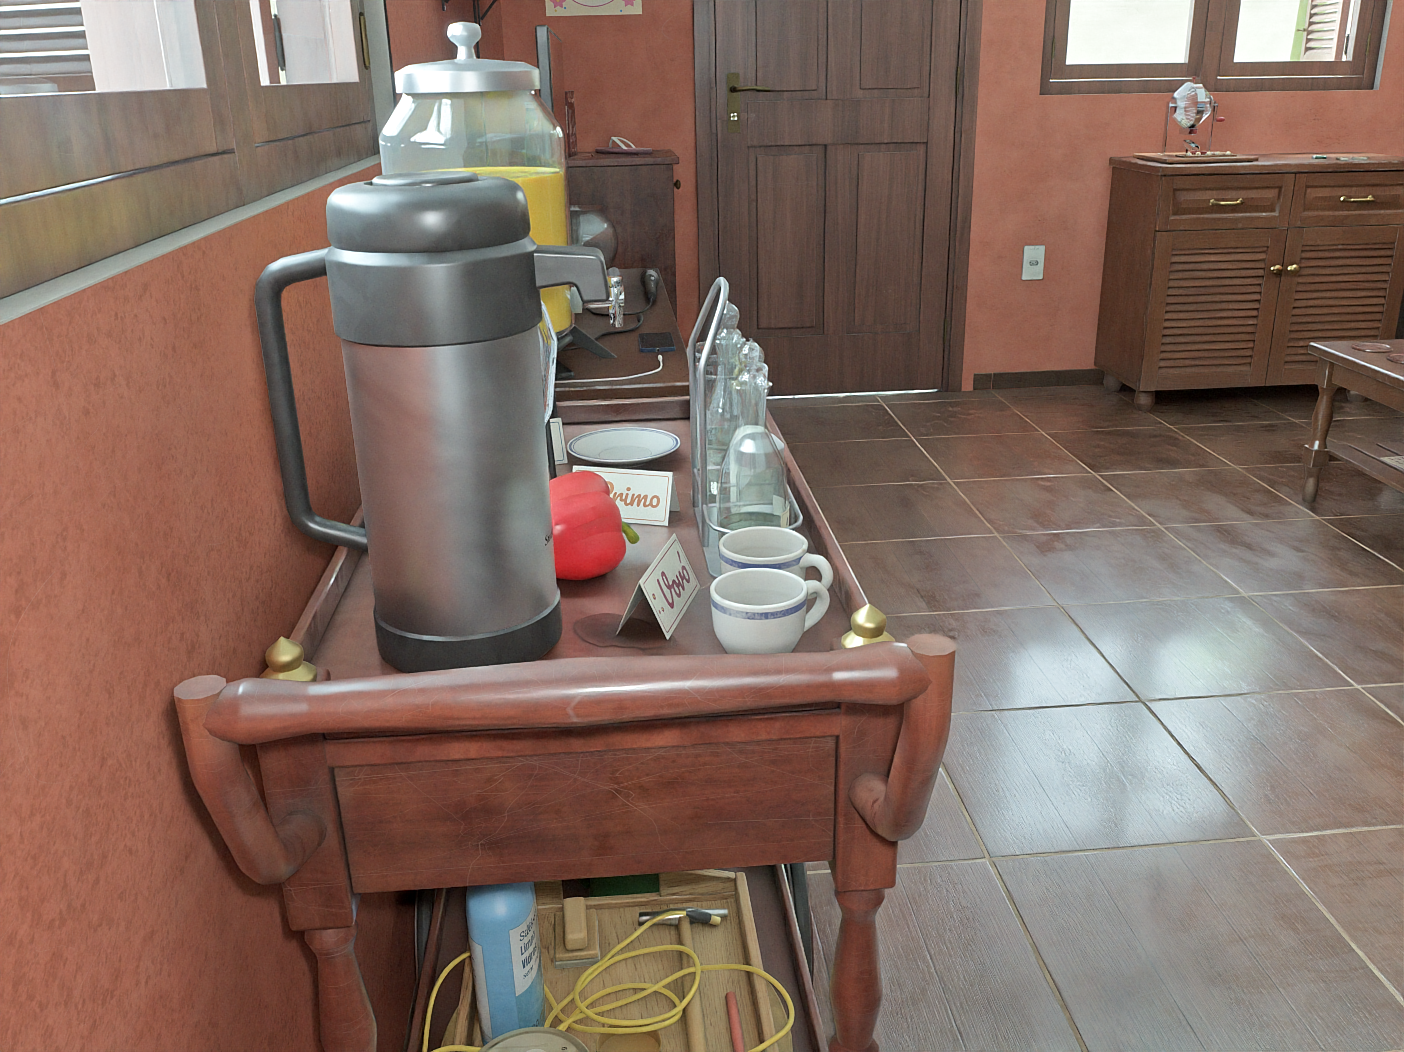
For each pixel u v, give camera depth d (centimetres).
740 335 414.5
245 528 88.1
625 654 78.7
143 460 69.4
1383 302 387.5
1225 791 191.0
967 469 345.7
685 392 220.7
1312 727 208.5
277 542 96.3
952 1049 142.1
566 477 90.1
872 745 72.4
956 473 342.6
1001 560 282.0
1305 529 296.3
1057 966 154.8
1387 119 406.5
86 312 62.6
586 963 115.0
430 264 66.0
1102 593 263.3
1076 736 207.7
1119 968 154.2
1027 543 291.6
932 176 400.6
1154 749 203.2
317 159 129.6
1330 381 301.0
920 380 426.0
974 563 280.6
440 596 73.5
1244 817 184.4
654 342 248.7
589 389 218.9
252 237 93.5
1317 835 179.5
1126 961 155.3
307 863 72.0
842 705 71.3
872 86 388.9
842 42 382.9
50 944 55.1
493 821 72.9
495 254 67.8
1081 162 403.1
